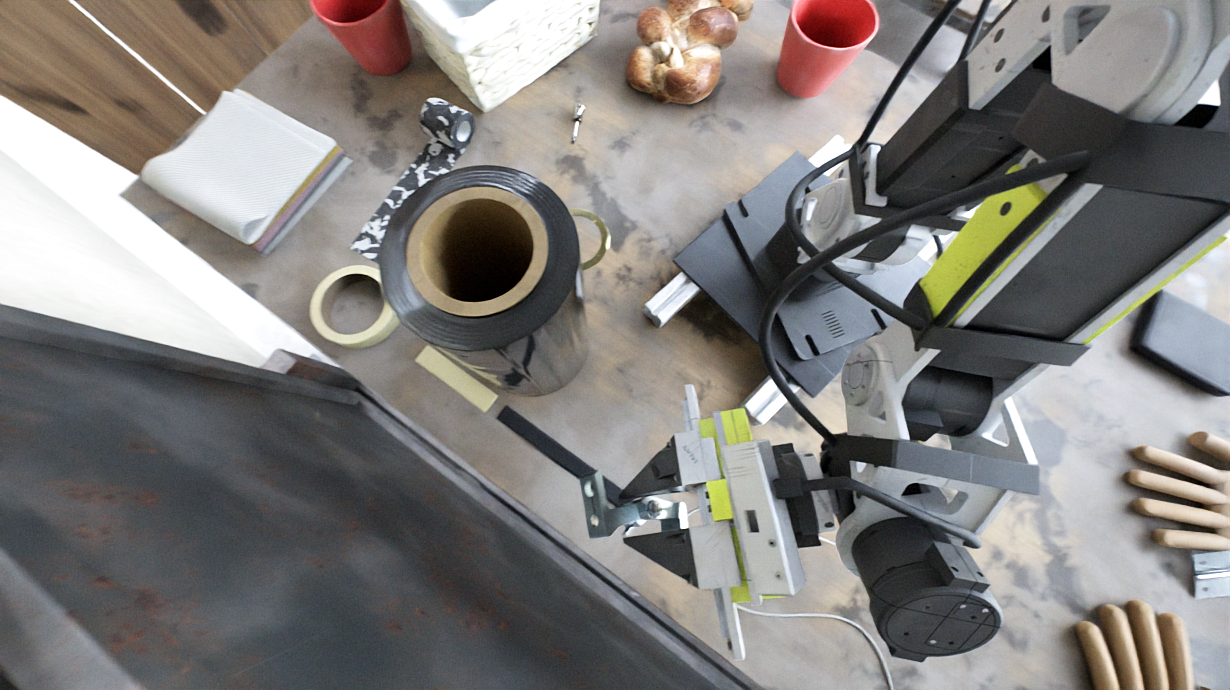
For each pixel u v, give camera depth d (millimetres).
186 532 419
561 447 528
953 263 237
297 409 900
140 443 491
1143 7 159
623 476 522
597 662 747
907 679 473
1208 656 480
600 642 834
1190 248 189
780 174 581
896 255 387
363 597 502
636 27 684
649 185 617
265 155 581
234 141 586
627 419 538
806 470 335
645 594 491
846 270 465
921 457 251
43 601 272
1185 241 189
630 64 628
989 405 273
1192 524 513
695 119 644
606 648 827
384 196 610
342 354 555
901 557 261
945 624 248
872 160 347
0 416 400
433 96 650
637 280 582
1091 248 198
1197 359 543
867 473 276
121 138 803
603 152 629
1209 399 549
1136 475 512
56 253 1028
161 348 696
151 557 370
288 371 1057
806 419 295
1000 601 492
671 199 612
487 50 552
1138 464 529
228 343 1247
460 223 338
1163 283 203
